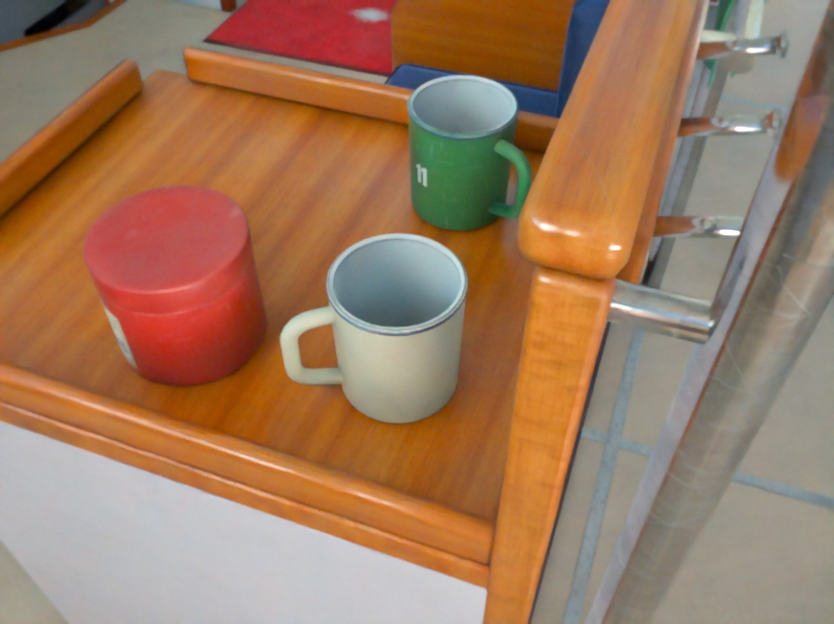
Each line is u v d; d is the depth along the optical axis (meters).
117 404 0.474
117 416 0.472
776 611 1.152
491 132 0.566
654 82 0.306
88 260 0.479
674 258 1.661
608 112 0.291
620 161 0.271
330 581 0.530
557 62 1.330
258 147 0.711
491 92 0.615
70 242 0.625
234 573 0.585
